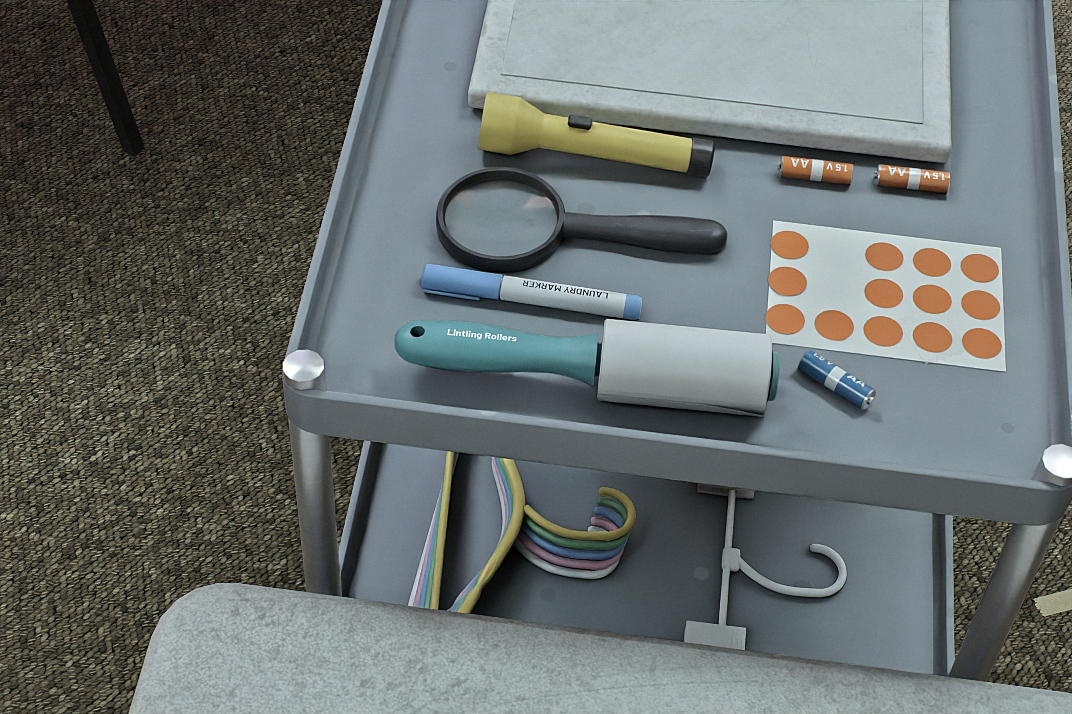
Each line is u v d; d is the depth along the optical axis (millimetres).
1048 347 1182
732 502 1513
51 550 2057
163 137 2461
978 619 1222
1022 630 2041
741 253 1223
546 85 1287
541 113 1251
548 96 1280
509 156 1271
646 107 1277
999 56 1353
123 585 2033
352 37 2597
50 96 2501
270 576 2047
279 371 2225
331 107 2509
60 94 2504
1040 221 1251
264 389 2208
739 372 1104
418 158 1266
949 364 1171
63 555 2054
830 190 1262
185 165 2431
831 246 1229
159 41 2577
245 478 2127
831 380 1145
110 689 1954
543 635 1165
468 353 1120
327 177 2427
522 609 1454
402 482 1524
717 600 1465
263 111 2499
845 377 1143
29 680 1957
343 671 1144
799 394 1152
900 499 1113
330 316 1177
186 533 2078
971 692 1151
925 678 1157
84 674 1964
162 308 2279
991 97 1326
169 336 2252
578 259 1215
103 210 2376
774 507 1523
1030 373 1169
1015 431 1140
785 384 1156
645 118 1278
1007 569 1167
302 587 2040
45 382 2202
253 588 1179
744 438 1129
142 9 2616
